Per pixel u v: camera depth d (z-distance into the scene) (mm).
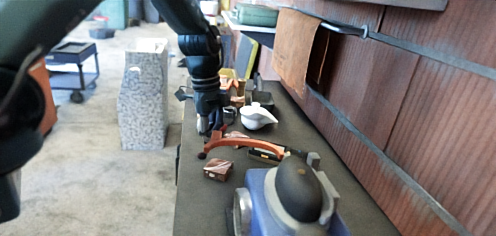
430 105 502
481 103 413
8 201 345
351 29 688
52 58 2566
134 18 7086
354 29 690
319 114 945
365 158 686
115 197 1728
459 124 446
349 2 777
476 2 425
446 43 473
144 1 7475
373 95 662
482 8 416
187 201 576
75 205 1637
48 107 2158
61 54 2564
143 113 2082
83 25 6473
